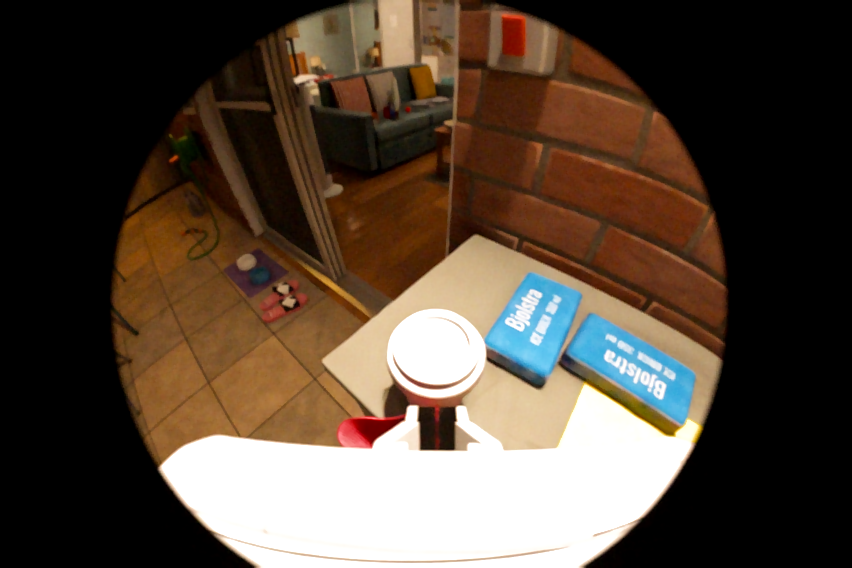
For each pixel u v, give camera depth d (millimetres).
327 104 2538
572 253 445
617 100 275
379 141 2438
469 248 510
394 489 75
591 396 313
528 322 350
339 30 4567
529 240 491
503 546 56
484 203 506
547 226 448
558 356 321
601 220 382
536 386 327
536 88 330
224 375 1256
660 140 267
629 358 306
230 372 1267
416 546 57
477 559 55
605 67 257
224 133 1472
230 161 1636
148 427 1054
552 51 270
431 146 2993
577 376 332
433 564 54
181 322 1489
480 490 74
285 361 1307
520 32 253
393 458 88
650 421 285
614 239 381
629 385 284
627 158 310
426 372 213
